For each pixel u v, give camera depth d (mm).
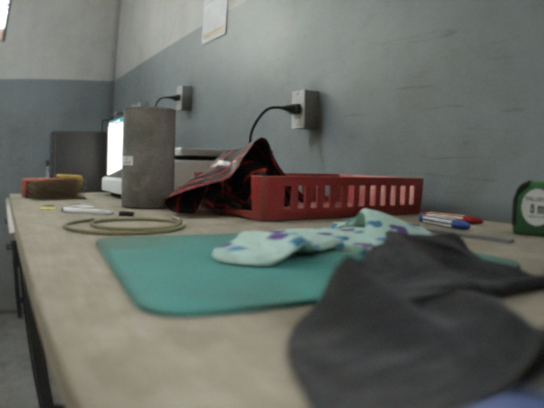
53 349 203
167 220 683
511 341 199
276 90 1413
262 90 1480
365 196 815
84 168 2398
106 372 179
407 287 287
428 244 385
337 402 160
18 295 2779
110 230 585
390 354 197
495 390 150
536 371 171
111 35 3099
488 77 800
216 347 216
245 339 228
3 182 2809
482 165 825
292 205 743
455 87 870
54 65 2920
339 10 1155
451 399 155
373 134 1074
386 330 211
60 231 558
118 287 315
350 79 1133
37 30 2827
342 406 157
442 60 892
